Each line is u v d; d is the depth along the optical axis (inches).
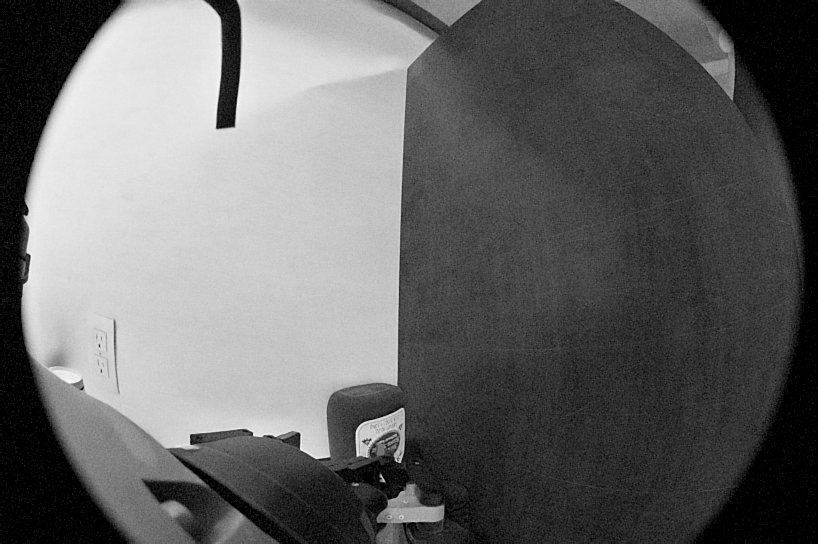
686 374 2.98
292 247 13.05
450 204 14.00
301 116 14.49
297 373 11.72
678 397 2.96
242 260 10.97
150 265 7.04
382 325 15.95
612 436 4.55
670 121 3.48
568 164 7.88
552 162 8.55
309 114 14.95
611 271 6.21
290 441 4.97
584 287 7.05
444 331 12.81
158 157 7.24
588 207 7.14
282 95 13.51
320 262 14.05
